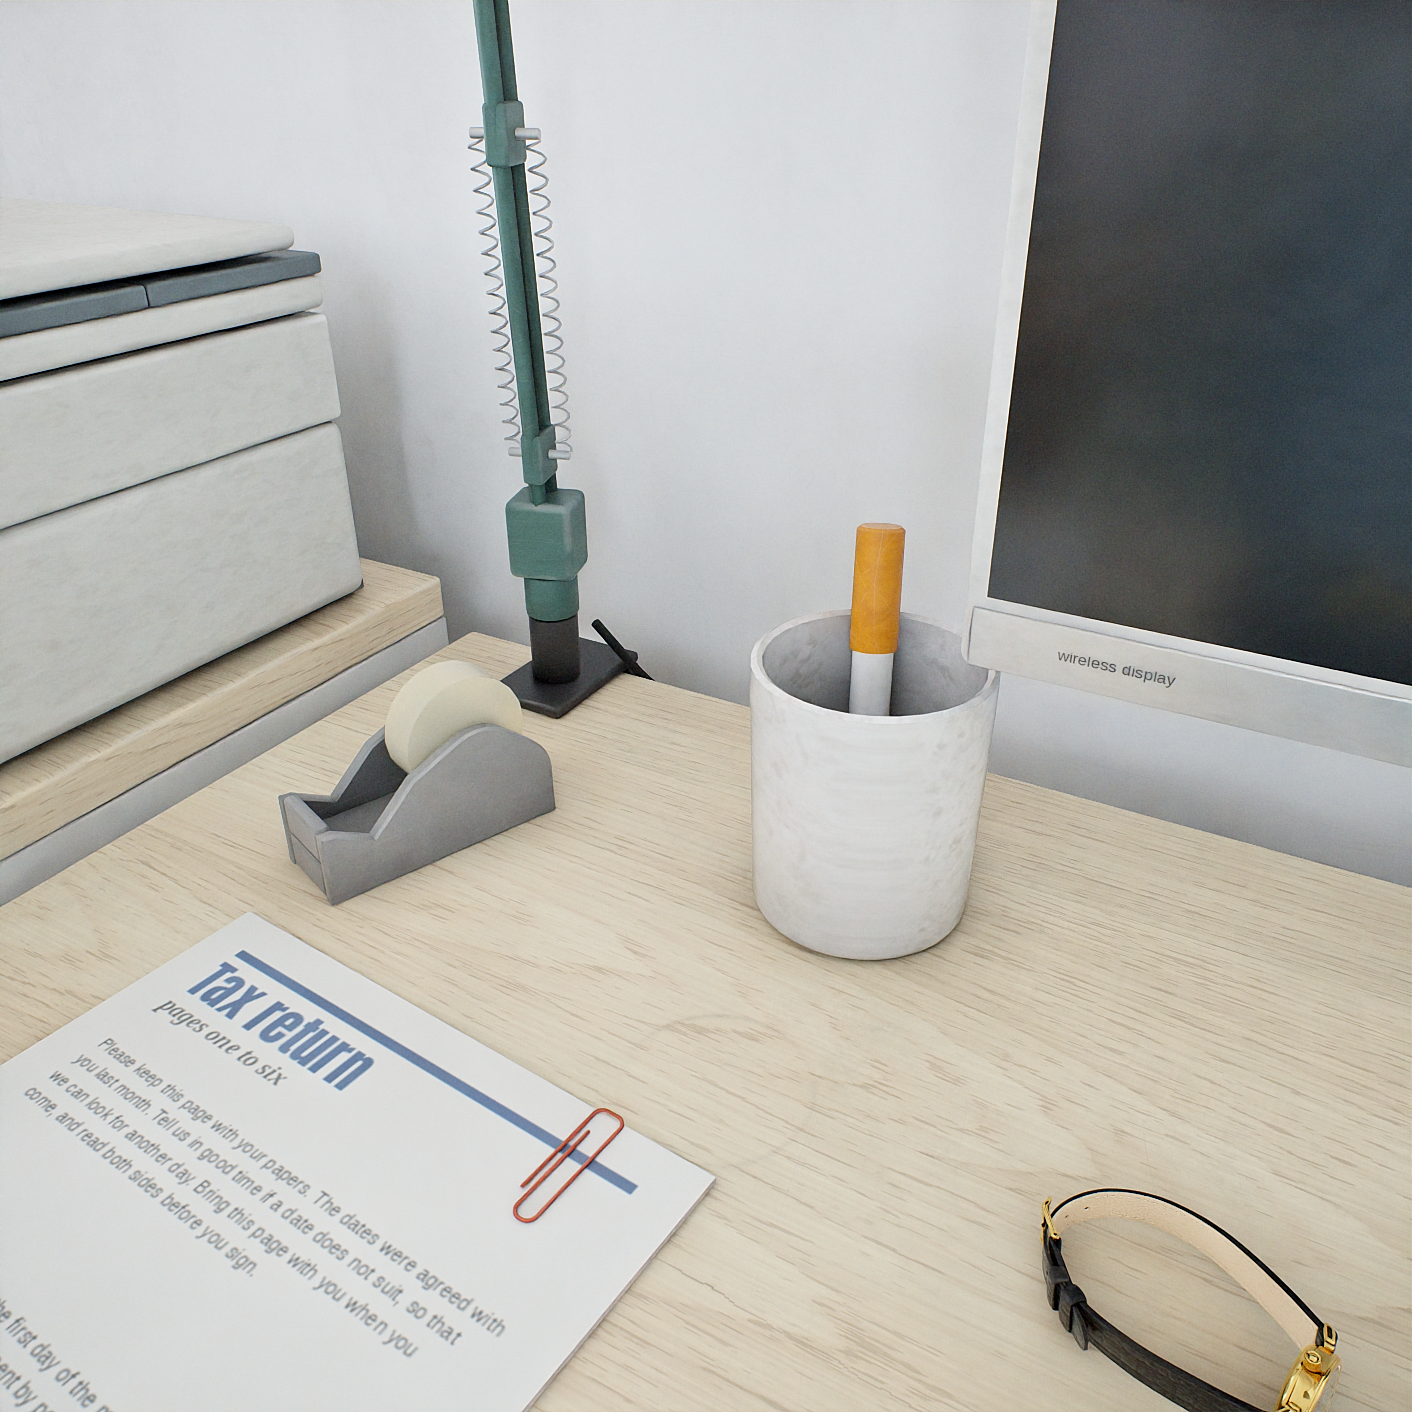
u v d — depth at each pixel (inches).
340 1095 14.64
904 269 21.49
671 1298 12.40
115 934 17.38
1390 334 11.59
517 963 16.85
